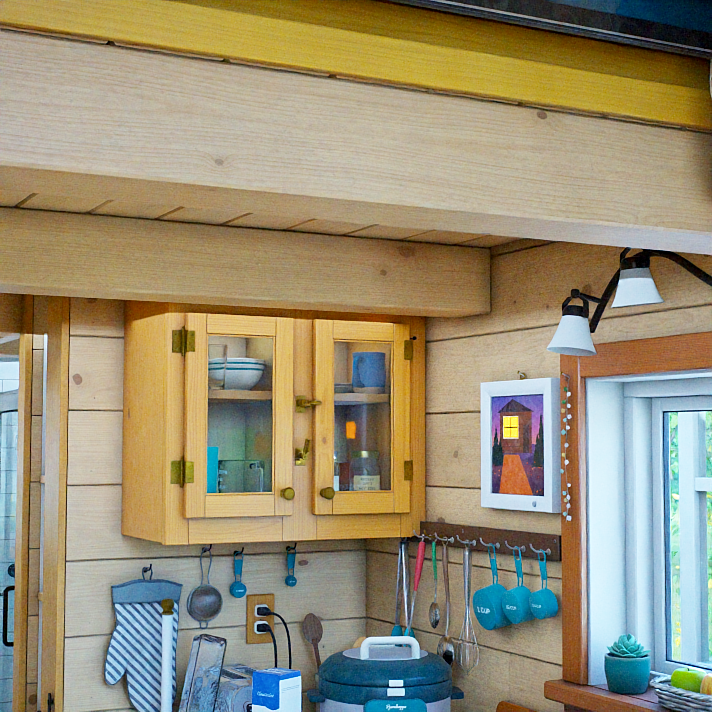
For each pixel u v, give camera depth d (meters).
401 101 1.542
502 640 2.706
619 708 2.290
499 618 2.646
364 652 2.609
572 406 2.491
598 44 1.707
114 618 2.947
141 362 2.873
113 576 2.952
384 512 2.918
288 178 1.468
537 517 2.611
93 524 2.937
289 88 1.475
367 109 1.520
